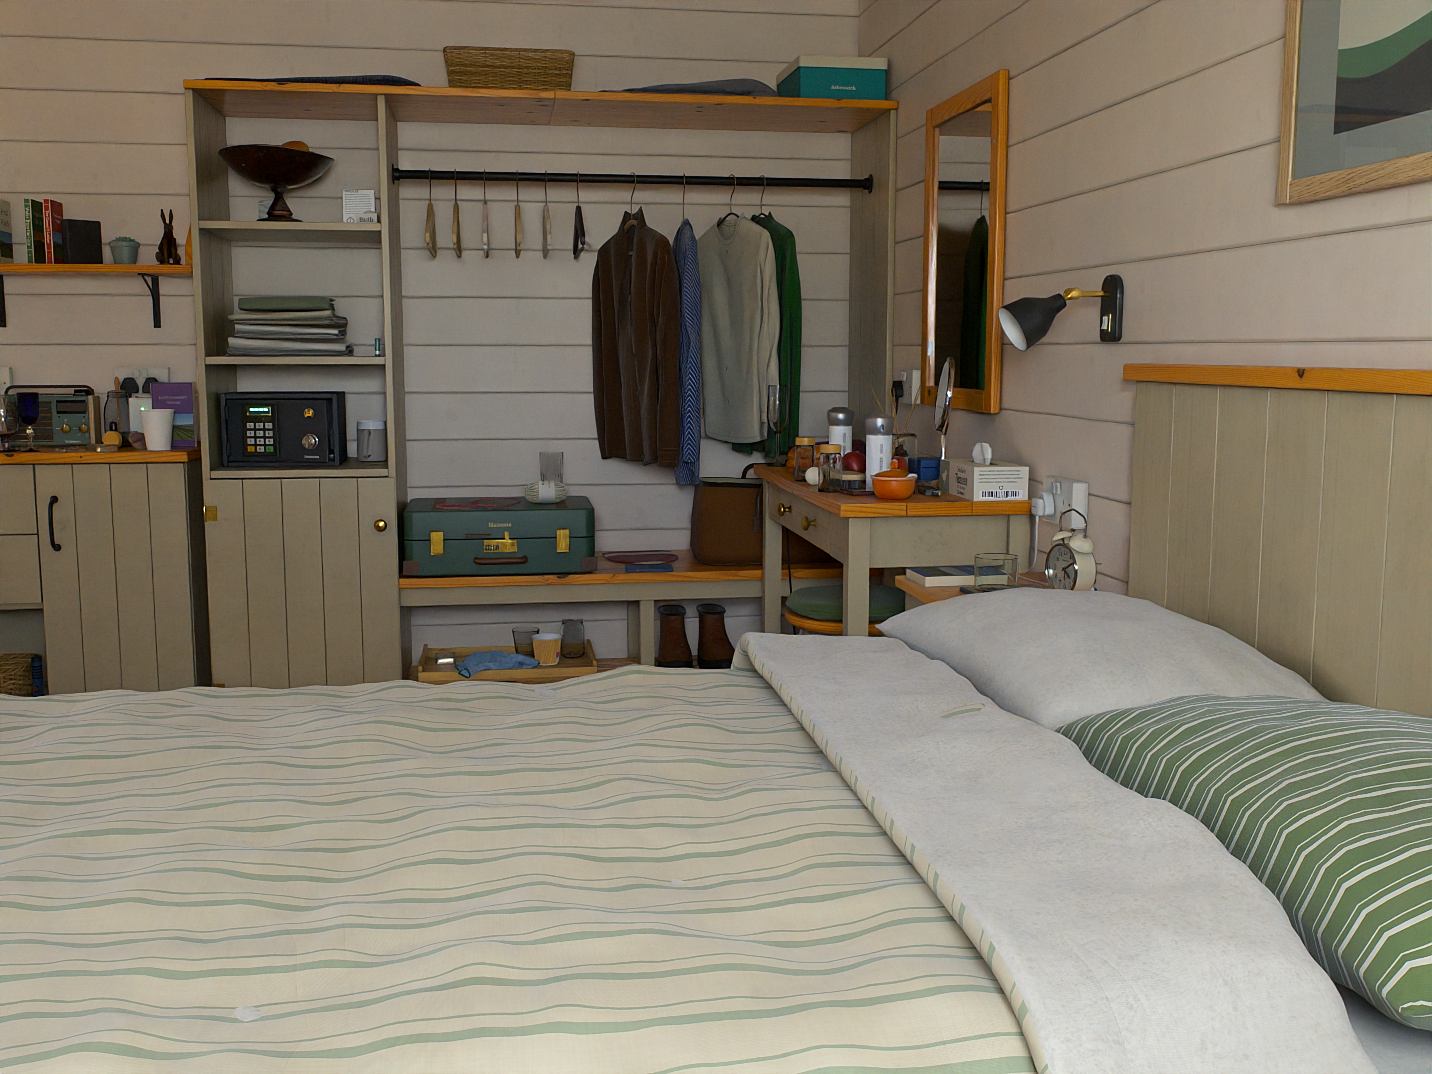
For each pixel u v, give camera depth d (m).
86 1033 1.001
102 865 1.361
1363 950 1.044
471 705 2.021
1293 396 1.893
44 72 3.935
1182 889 1.156
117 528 3.734
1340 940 1.071
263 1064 0.983
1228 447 2.065
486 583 3.863
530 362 4.249
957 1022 1.044
